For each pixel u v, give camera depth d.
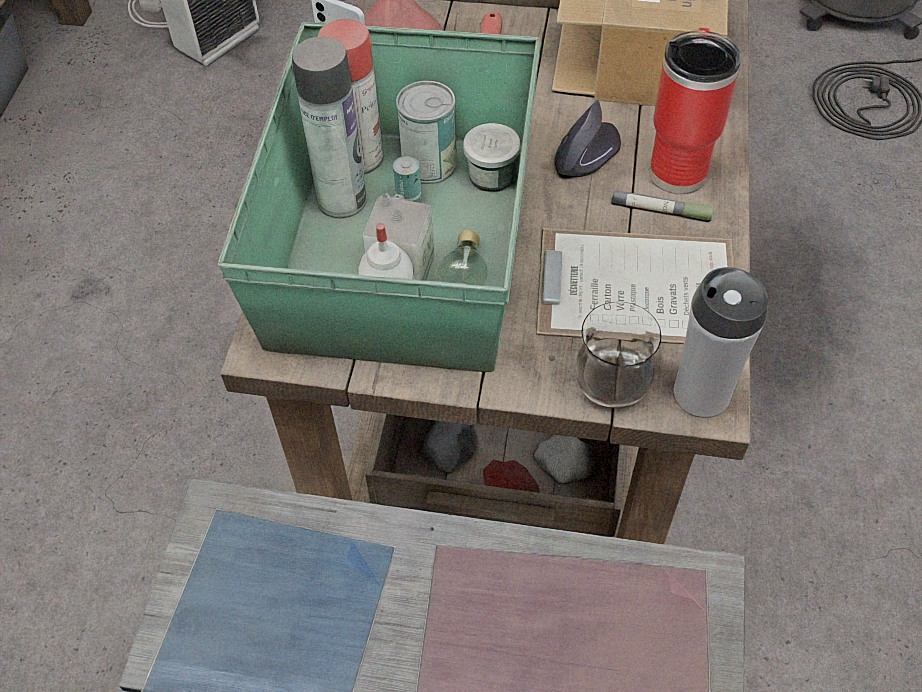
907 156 2.477
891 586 1.843
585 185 1.337
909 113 2.565
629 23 1.325
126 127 2.592
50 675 1.780
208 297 2.264
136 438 2.057
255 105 2.629
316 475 1.454
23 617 1.842
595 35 1.503
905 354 2.138
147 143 2.556
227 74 2.703
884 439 2.021
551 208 1.315
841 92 2.615
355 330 1.124
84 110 2.633
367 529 1.085
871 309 2.208
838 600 1.830
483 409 1.145
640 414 1.132
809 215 2.371
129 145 2.553
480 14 1.550
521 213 1.311
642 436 1.132
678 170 1.290
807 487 1.963
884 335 2.167
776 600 1.833
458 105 1.342
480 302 1.041
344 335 1.137
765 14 2.806
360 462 1.832
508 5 1.562
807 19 2.790
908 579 1.850
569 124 1.405
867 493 1.953
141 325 2.223
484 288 1.023
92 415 2.091
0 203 2.446
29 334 2.215
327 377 1.169
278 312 1.112
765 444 2.020
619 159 1.364
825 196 2.405
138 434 2.062
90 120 2.610
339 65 1.126
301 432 1.358
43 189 2.470
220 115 2.610
